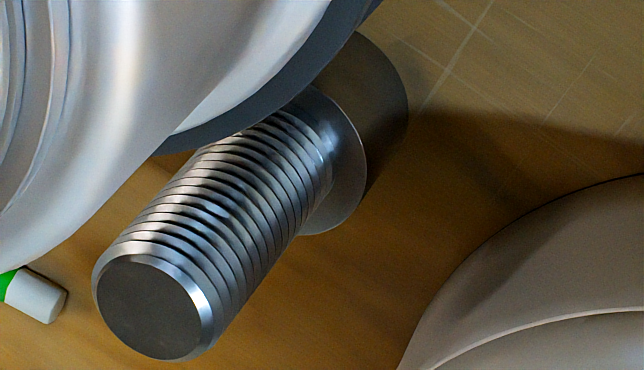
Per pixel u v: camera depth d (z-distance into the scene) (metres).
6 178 0.132
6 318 0.318
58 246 0.301
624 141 0.241
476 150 0.253
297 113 0.236
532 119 0.246
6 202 0.134
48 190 0.135
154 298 0.206
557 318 0.215
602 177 0.246
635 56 0.233
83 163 0.133
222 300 0.208
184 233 0.208
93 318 0.308
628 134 0.240
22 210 0.138
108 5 0.123
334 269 0.277
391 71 0.249
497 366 0.214
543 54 0.239
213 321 0.206
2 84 0.124
